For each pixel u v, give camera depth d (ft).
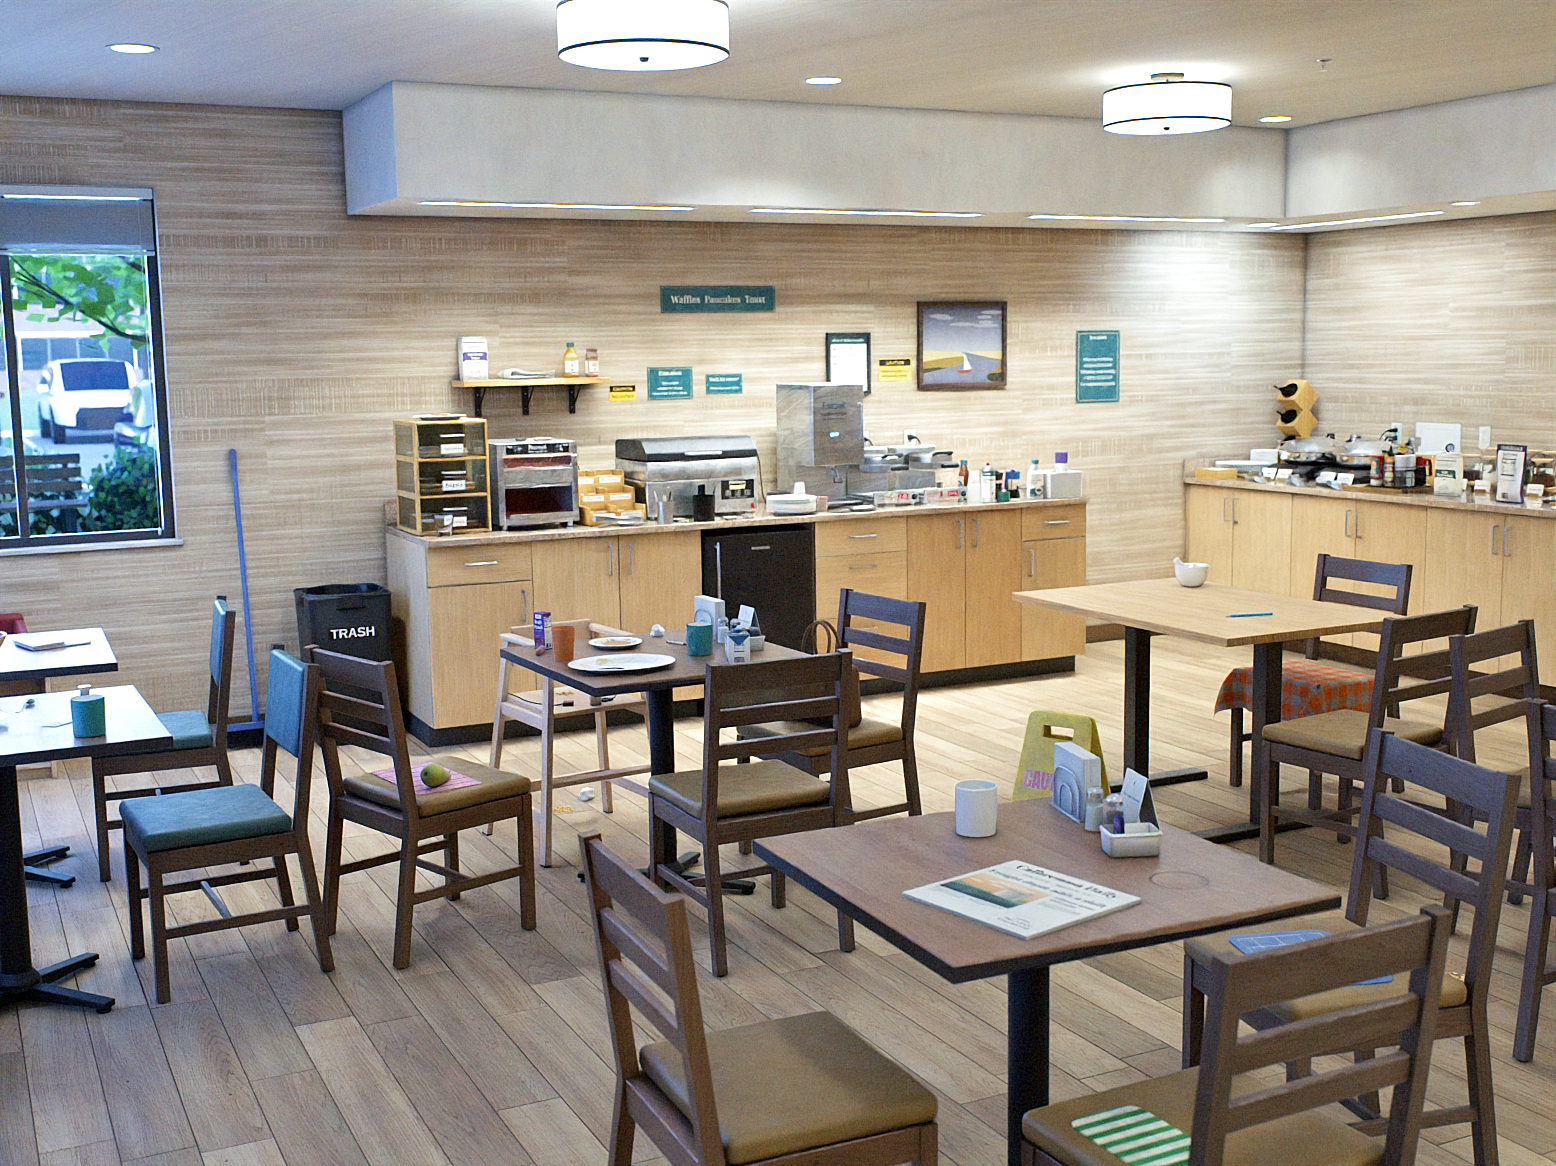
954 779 21.872
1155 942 9.025
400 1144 12.037
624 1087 9.881
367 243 24.939
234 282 24.177
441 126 22.289
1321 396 32.792
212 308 24.085
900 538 26.807
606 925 9.606
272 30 18.452
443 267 25.477
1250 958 7.593
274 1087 13.007
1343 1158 8.458
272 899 17.506
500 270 25.868
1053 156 26.560
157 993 14.674
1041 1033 10.184
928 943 8.844
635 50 16.172
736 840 15.245
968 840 10.658
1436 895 17.026
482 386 25.276
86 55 19.786
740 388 27.867
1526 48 20.960
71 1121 12.485
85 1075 13.282
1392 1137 8.433
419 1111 12.554
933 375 29.445
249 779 22.479
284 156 24.283
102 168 23.244
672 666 16.650
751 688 14.968
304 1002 14.706
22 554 23.296
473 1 17.103
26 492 23.511
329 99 23.512
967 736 24.261
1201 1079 7.705
